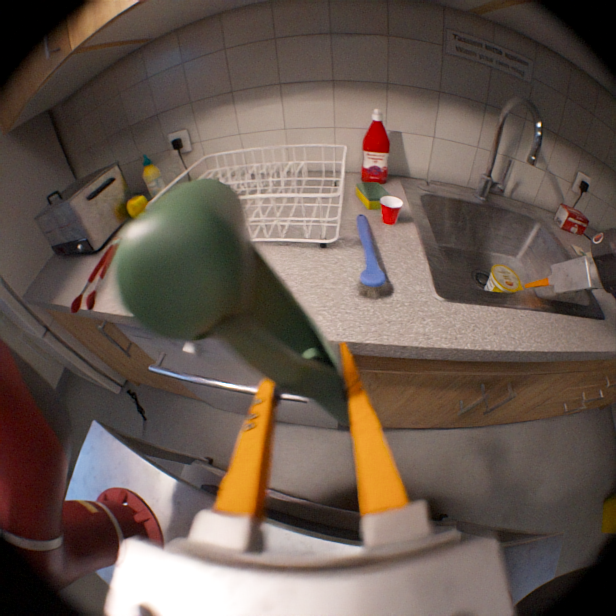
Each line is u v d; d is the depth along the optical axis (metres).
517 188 0.608
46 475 0.105
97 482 0.332
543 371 0.445
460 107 0.472
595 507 0.460
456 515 0.765
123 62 0.376
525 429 0.948
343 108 0.559
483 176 0.565
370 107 0.543
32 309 0.614
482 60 0.327
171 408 1.183
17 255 0.505
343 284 0.425
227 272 0.054
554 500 0.636
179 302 0.053
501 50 0.275
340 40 0.389
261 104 0.568
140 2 0.120
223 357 0.538
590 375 0.445
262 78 0.499
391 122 0.568
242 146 0.686
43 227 0.492
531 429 0.938
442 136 0.562
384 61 0.421
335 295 0.411
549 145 0.439
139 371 0.914
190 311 0.055
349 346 0.368
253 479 0.065
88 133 0.575
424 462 0.959
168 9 0.196
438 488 0.868
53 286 0.517
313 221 0.549
